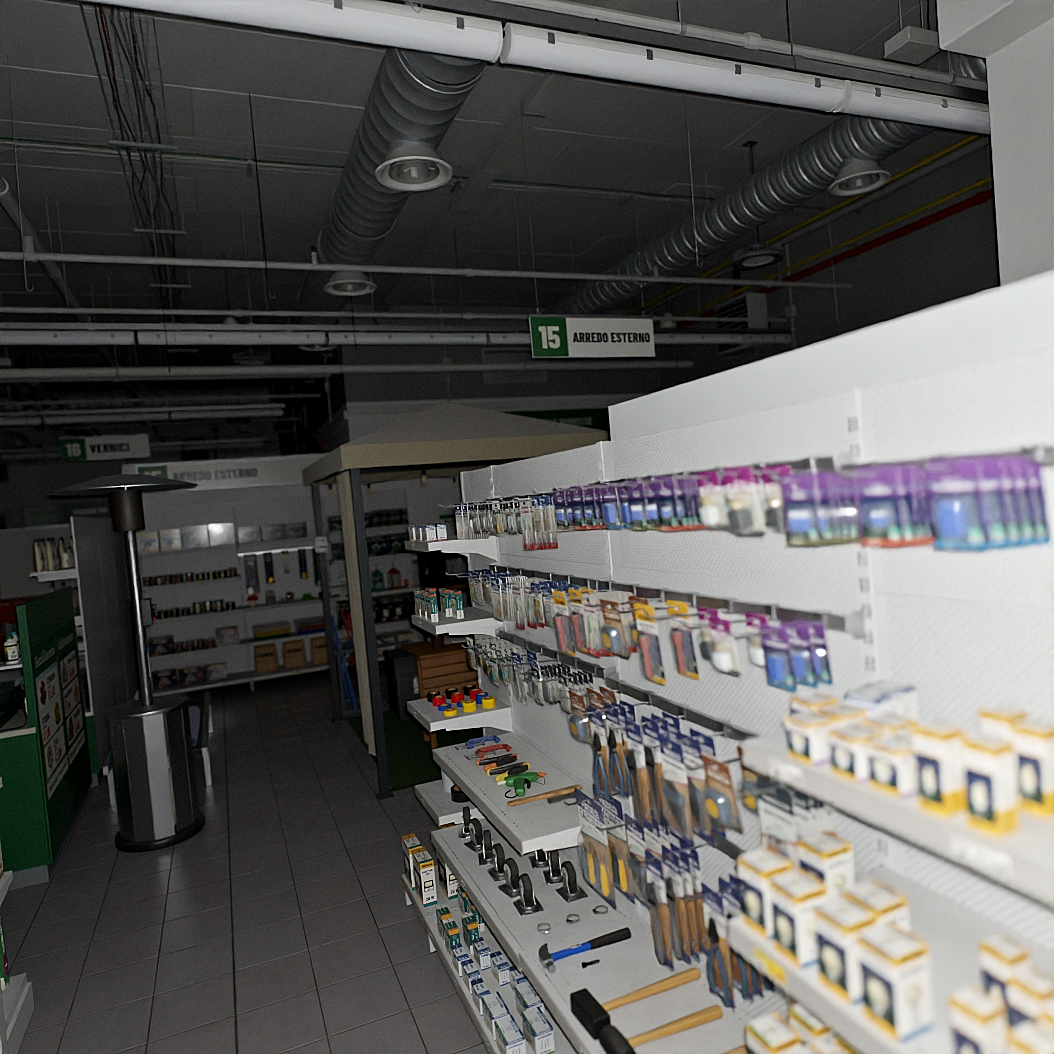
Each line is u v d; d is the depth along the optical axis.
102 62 3.877
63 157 5.071
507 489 3.088
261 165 5.424
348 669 9.003
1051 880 0.824
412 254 7.611
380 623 8.955
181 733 4.537
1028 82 3.015
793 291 8.336
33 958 3.358
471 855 2.904
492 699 3.305
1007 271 3.163
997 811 0.894
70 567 5.803
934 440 1.251
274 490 8.899
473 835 2.972
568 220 7.035
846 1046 1.221
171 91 4.410
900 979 0.984
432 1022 2.718
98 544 6.586
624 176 6.155
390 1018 2.759
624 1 3.755
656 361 9.930
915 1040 0.988
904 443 1.306
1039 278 1.113
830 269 7.824
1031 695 1.139
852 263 7.557
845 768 1.107
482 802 2.551
